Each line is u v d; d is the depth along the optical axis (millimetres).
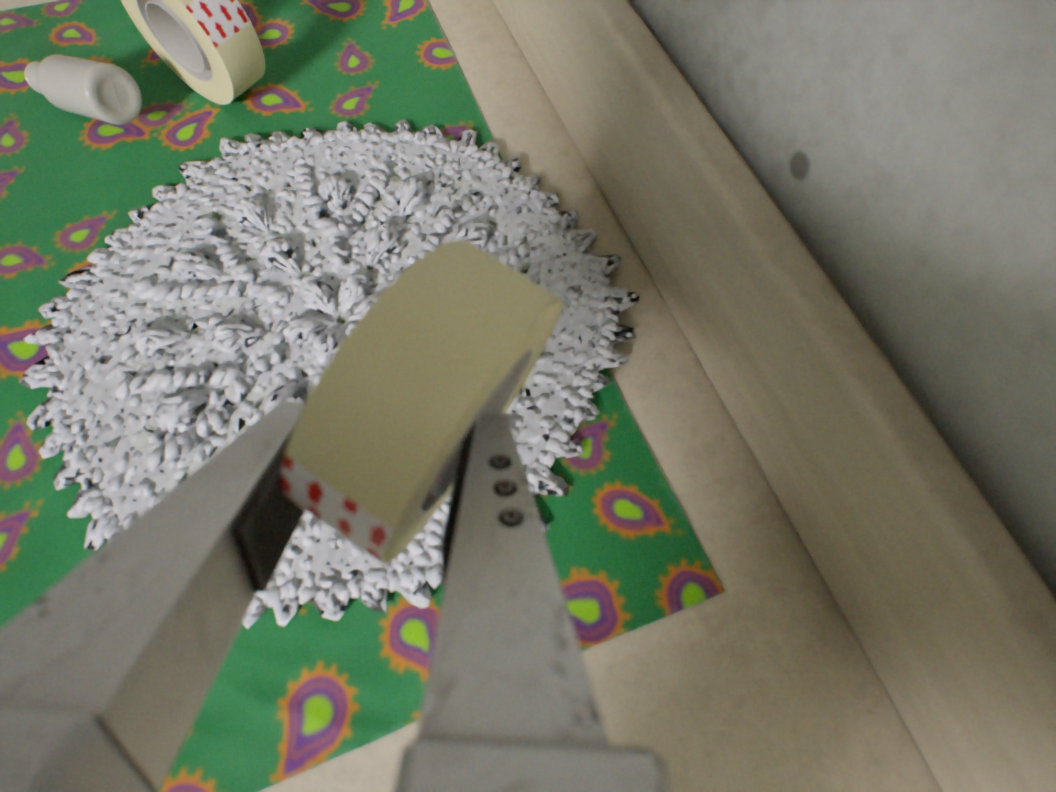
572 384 192
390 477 74
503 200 224
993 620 117
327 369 73
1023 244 104
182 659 68
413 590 164
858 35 122
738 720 157
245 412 184
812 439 154
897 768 153
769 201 156
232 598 80
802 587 172
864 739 156
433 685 59
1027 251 104
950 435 133
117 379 188
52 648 60
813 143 143
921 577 132
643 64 177
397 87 254
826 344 138
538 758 51
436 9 278
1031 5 91
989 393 120
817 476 158
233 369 188
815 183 147
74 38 261
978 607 119
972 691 128
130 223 218
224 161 228
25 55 255
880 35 117
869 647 160
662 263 203
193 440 179
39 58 255
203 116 243
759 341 163
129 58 256
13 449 181
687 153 166
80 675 58
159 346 189
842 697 160
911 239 126
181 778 147
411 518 86
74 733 51
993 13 96
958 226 115
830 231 147
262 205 216
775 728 157
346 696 156
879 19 116
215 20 206
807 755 154
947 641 131
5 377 191
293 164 228
